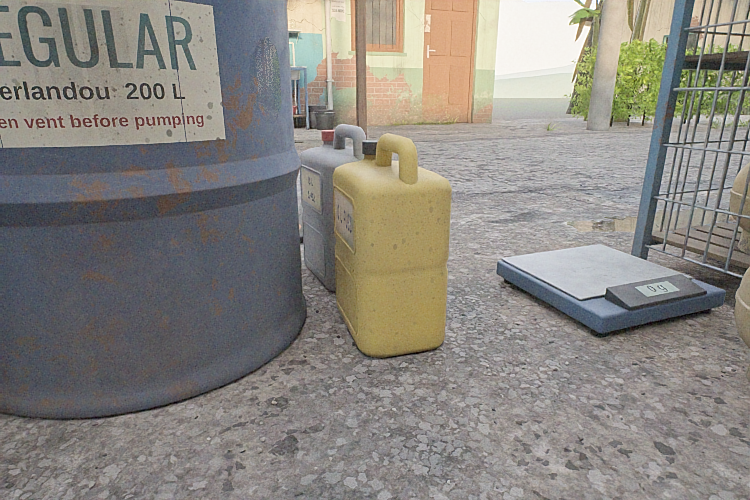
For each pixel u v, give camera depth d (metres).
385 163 0.813
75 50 0.512
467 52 7.179
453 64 7.152
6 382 0.633
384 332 0.765
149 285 0.613
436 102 7.219
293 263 0.827
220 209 0.647
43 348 0.606
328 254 1.021
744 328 0.683
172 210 0.601
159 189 0.581
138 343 0.628
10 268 0.573
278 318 0.786
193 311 0.653
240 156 0.656
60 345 0.605
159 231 0.601
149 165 0.575
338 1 6.227
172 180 0.590
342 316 0.904
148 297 0.616
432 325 0.788
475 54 7.188
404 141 0.706
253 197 0.687
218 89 0.609
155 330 0.632
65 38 0.507
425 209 0.721
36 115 0.521
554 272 1.009
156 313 0.627
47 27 0.499
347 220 0.786
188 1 0.559
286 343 0.808
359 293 0.761
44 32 0.500
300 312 0.885
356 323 0.789
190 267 0.636
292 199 0.808
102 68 0.527
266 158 0.703
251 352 0.740
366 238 0.720
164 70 0.559
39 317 0.592
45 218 0.552
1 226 0.556
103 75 0.529
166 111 0.570
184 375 0.669
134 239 0.590
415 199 0.711
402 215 0.712
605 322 0.827
